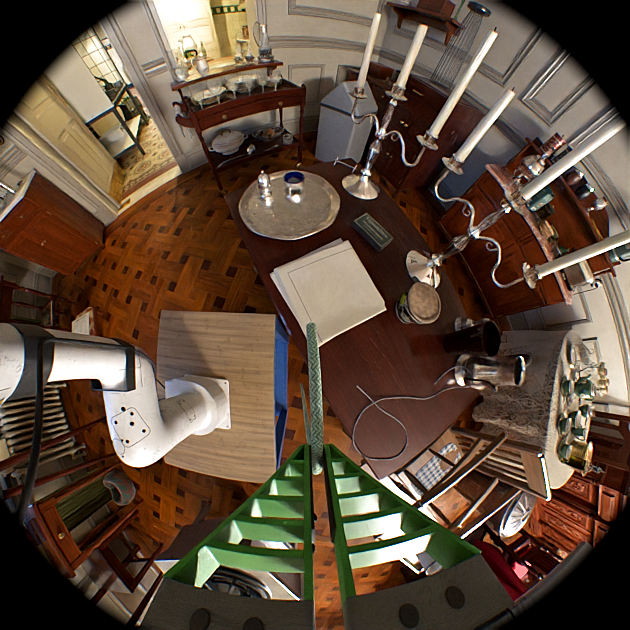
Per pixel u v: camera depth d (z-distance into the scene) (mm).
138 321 1097
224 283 1220
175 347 414
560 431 435
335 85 1142
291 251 483
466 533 308
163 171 1410
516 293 939
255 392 416
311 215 493
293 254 482
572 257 128
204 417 305
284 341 941
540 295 755
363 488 57
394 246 517
